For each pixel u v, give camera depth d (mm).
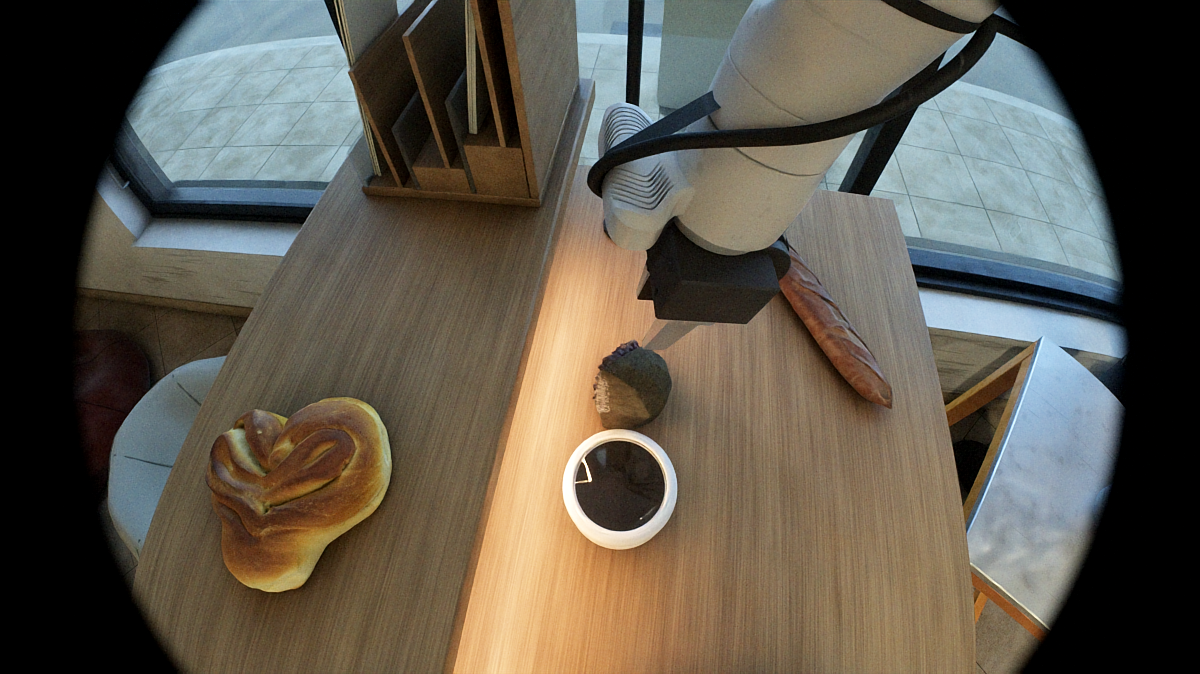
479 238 472
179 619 292
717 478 495
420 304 432
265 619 297
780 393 543
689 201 232
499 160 444
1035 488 541
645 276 364
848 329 547
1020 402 605
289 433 316
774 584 441
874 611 424
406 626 299
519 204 491
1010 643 1100
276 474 303
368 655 289
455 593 310
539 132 447
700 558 456
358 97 398
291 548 291
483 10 329
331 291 442
